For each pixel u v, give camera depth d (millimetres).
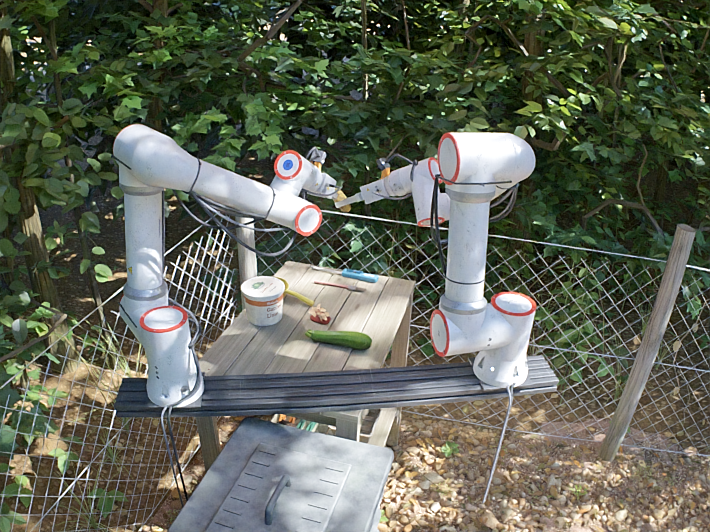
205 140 6238
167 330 1241
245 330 1719
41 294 2508
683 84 2375
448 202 1592
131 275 1322
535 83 2686
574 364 2596
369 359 1602
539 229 2635
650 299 3326
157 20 2445
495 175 1204
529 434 2446
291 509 1160
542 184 2913
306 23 3195
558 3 2012
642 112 1970
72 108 1924
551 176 2943
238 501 1173
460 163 1166
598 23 2036
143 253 1295
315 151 1560
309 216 1390
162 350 1259
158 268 1341
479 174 1186
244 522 1121
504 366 1402
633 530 1883
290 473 1257
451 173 1207
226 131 2419
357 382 1445
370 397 1391
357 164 2413
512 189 1384
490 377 1420
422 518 2027
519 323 1343
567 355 2488
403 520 2015
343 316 1808
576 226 2667
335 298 1907
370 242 2787
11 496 1894
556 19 1884
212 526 1104
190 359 1325
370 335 1712
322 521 1133
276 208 1326
